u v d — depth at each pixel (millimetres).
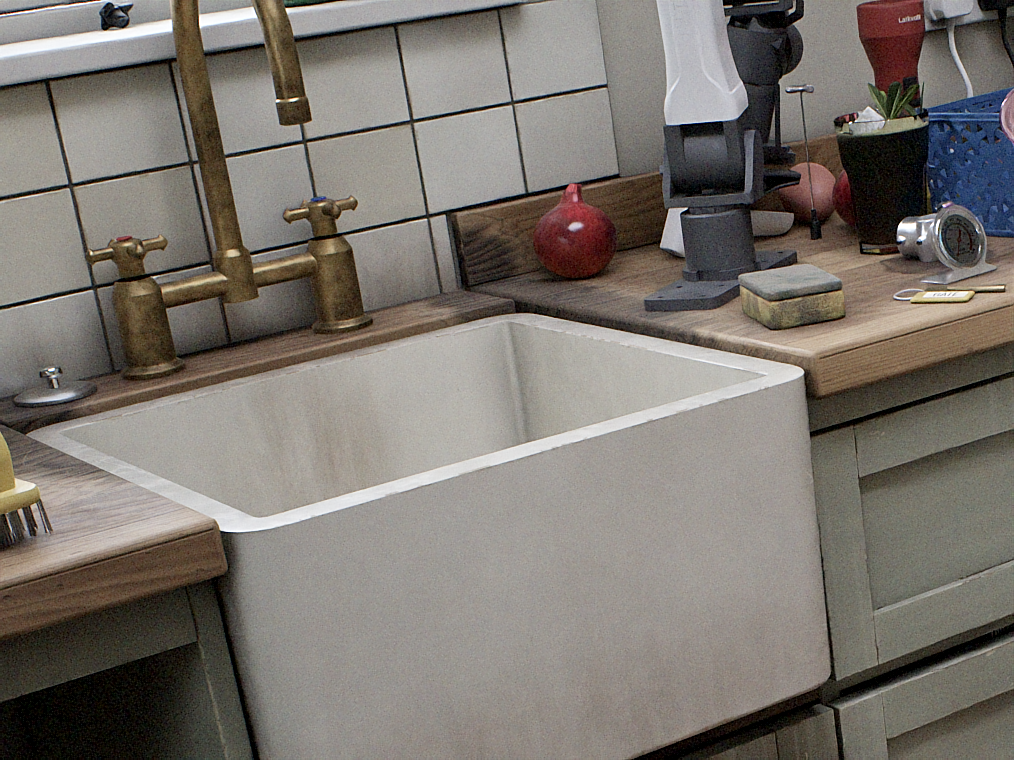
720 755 1708
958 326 1722
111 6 1912
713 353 1725
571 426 1909
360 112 1951
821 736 1768
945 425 1767
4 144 1768
